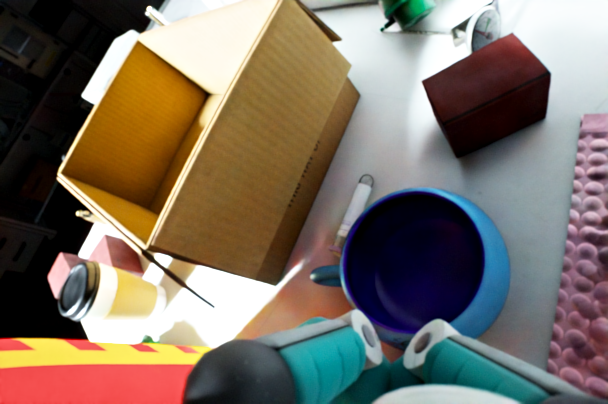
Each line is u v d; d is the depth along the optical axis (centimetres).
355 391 8.9
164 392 21.3
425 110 29.1
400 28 32.6
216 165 22.0
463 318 15.9
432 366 7.7
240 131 22.7
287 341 6.1
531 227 20.9
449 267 22.5
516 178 22.6
